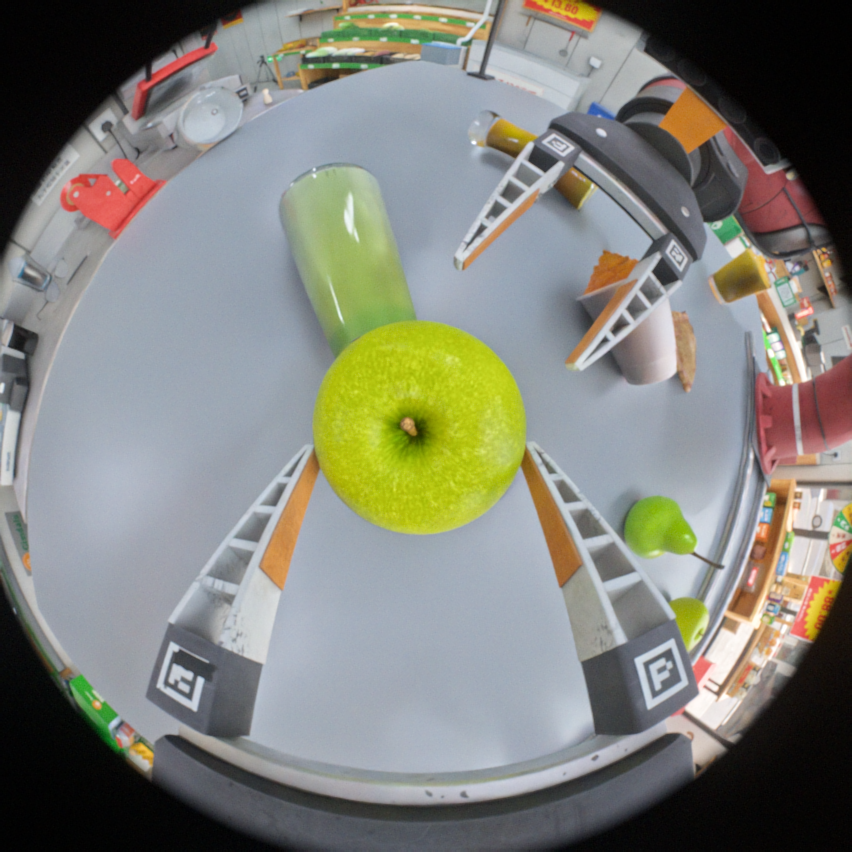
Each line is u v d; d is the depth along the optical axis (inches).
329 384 3.17
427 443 3.22
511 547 7.90
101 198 5.39
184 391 7.39
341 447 3.03
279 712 6.19
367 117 9.66
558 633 7.70
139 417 7.05
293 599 7.09
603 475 8.45
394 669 7.07
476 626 7.52
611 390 8.82
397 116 9.84
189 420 7.32
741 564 8.49
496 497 3.22
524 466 3.86
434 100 10.51
